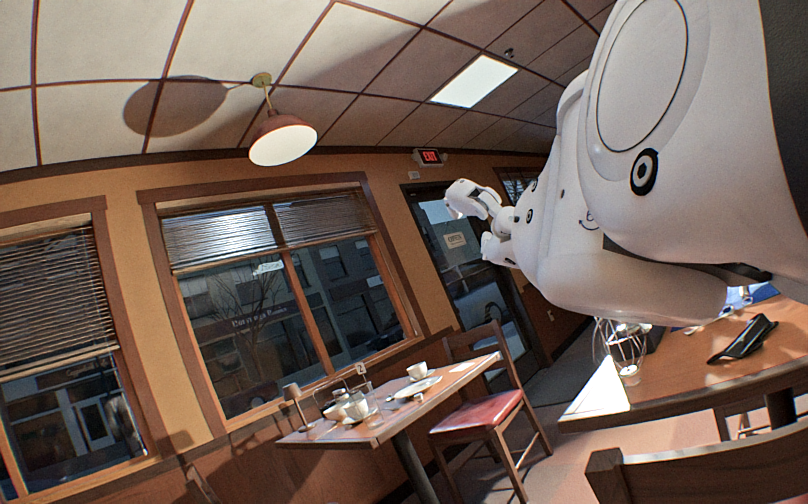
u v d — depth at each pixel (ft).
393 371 8.258
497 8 6.667
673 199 0.209
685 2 0.199
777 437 0.728
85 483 3.789
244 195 7.427
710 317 0.385
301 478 6.054
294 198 8.267
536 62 9.393
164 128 5.897
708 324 2.448
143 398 4.908
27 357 3.861
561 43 8.818
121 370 5.040
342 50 6.258
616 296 0.387
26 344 3.981
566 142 0.504
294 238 7.977
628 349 2.670
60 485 3.646
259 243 7.321
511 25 7.412
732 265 0.336
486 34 7.423
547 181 0.602
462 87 9.320
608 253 0.400
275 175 8.123
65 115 4.249
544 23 7.685
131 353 5.032
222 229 6.892
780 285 0.333
